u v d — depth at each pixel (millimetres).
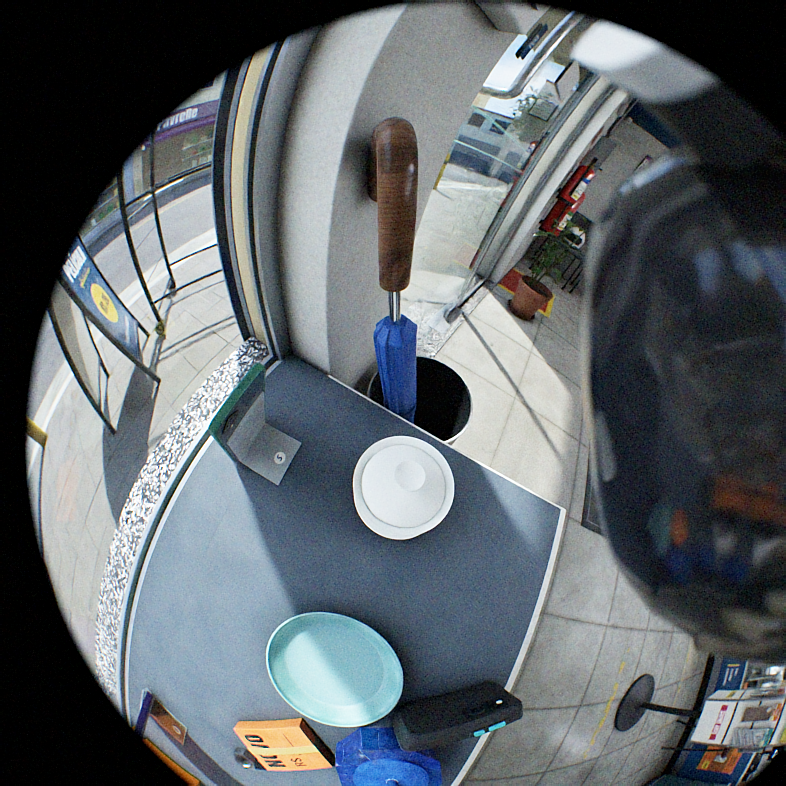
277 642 149
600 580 989
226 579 161
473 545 297
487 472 349
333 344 282
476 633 247
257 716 89
